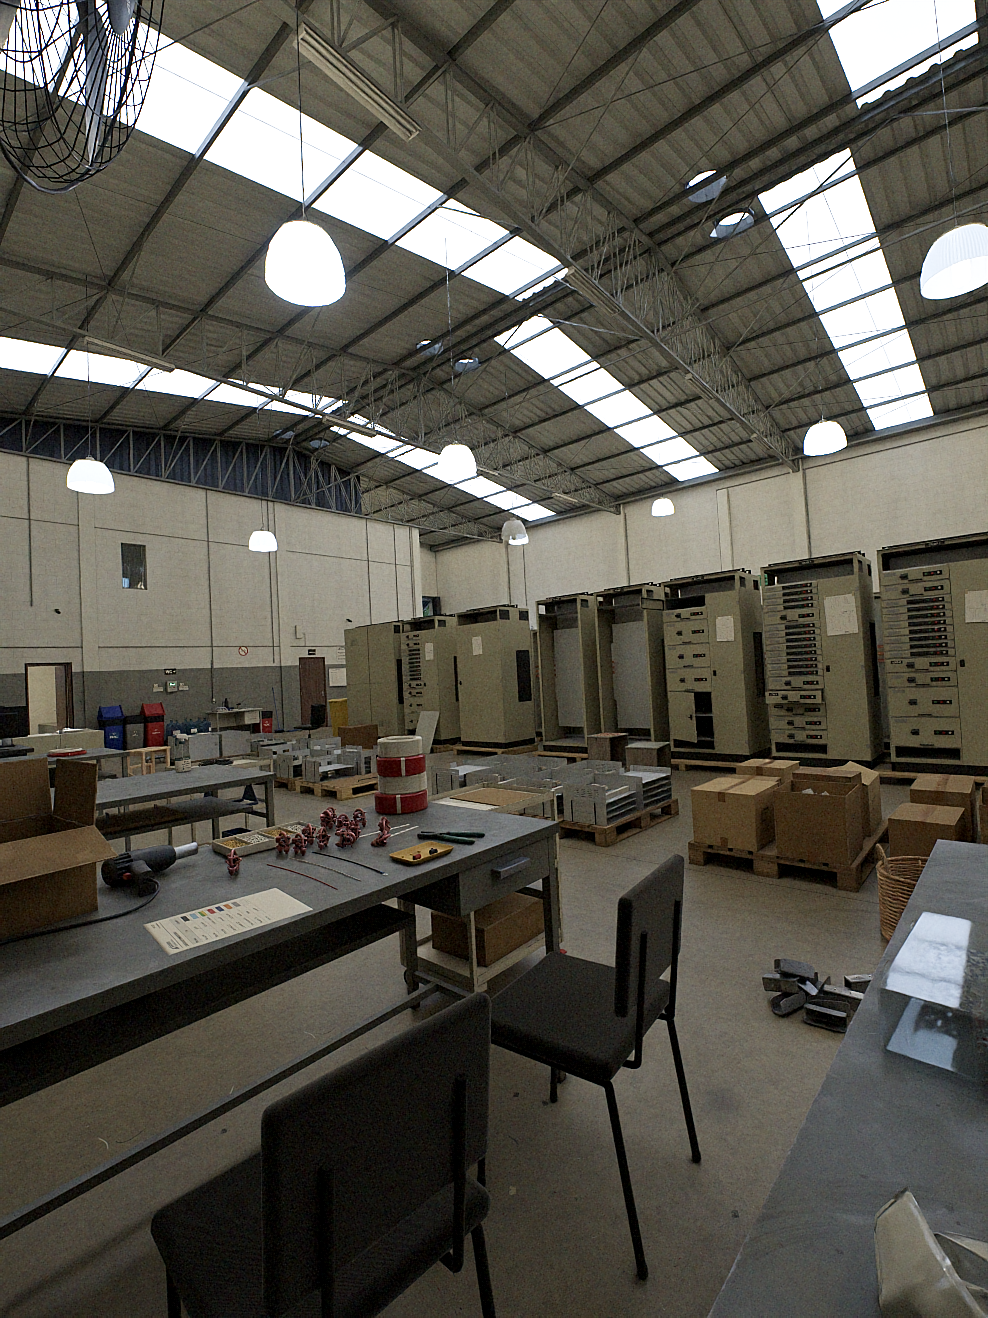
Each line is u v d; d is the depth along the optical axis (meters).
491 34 5.956
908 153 8.266
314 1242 0.762
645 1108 1.833
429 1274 1.350
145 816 3.311
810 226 9.542
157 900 1.454
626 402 14.838
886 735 8.063
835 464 16.404
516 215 6.836
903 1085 0.697
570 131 7.409
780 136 7.898
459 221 8.796
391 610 20.131
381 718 11.834
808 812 3.567
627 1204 1.330
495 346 12.957
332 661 18.326
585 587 21.852
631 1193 1.332
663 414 15.311
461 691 10.346
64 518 13.376
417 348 12.835
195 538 15.496
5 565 12.541
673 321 11.888
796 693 6.651
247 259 8.943
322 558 18.273
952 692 5.839
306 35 4.686
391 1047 0.849
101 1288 1.346
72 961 1.141
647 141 7.658
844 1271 0.487
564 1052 1.406
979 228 4.781
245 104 6.333
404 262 9.614
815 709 6.657
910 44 6.736
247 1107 1.926
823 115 7.551
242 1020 2.436
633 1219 1.324
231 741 10.602
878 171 8.555
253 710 15.695
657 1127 1.754
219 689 15.735
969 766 5.773
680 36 6.309
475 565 25.489
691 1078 1.955
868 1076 0.716
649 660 8.023
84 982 1.055
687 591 8.149
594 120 7.302
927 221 9.333
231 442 16.480
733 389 14.093
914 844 3.218
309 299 4.784
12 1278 1.376
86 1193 1.612
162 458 14.991
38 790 1.585
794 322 11.695
